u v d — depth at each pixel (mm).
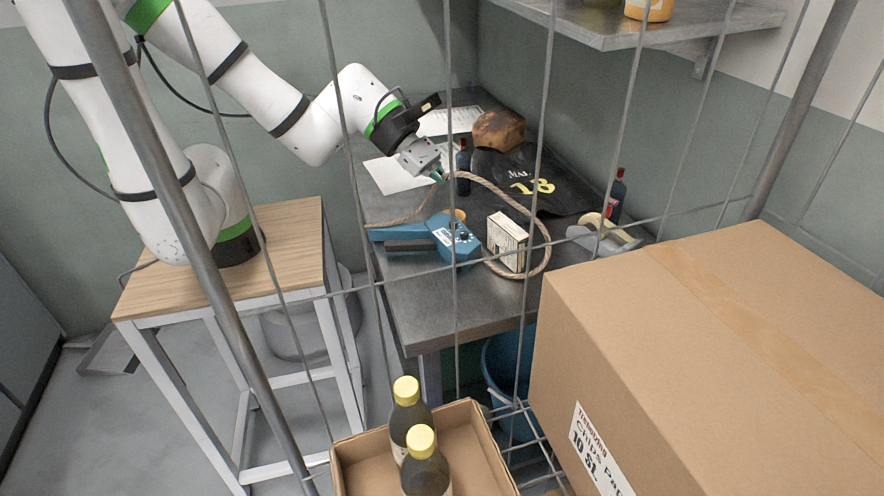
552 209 1076
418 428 520
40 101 1472
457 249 929
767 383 458
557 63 1256
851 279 570
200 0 764
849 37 578
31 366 1694
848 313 527
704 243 639
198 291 957
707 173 838
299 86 1684
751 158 745
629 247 895
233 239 998
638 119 987
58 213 1685
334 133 917
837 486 379
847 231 627
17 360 1632
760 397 446
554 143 1365
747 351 490
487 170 1225
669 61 869
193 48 361
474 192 1185
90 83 614
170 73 1536
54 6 556
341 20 1600
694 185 873
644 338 510
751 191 758
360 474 691
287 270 999
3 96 1435
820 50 559
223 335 1424
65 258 1789
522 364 1457
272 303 978
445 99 1731
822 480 383
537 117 1435
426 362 893
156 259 1038
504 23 1524
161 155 398
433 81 1825
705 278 582
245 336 545
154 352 990
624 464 502
